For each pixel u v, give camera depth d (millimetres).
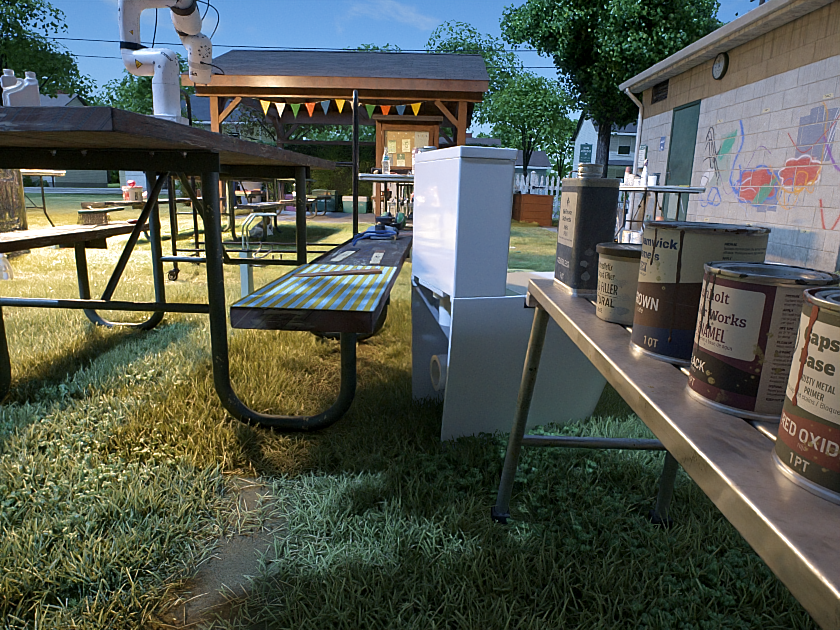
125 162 1262
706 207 7277
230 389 1411
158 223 2192
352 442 1299
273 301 911
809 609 216
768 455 312
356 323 871
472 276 1209
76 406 1463
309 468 1217
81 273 2235
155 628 776
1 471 1103
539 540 981
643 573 868
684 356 474
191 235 6200
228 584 872
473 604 826
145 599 805
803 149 5301
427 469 1169
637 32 11123
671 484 1014
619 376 460
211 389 1606
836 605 201
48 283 3201
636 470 1231
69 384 1602
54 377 1671
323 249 5194
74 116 807
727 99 6784
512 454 996
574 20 12026
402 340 2282
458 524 989
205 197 1282
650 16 10913
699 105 7539
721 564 892
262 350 2032
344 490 1102
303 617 788
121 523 977
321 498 1071
